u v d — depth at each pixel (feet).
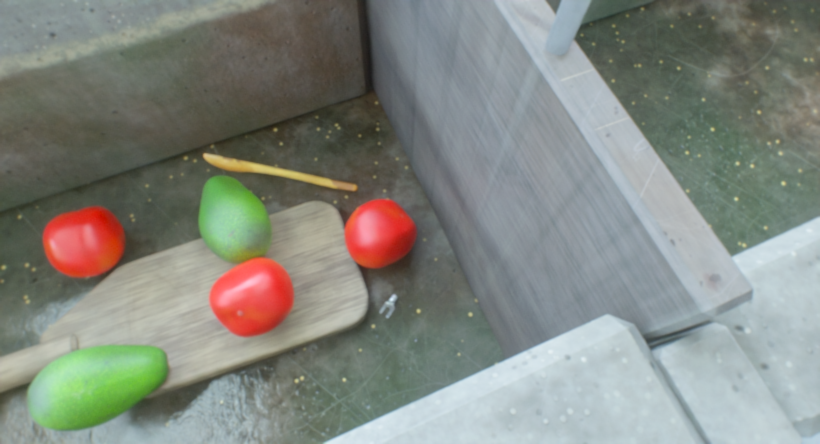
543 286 0.885
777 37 1.852
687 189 1.569
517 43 0.661
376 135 1.620
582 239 0.687
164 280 1.328
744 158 1.624
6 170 1.319
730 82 1.756
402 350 1.336
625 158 0.568
